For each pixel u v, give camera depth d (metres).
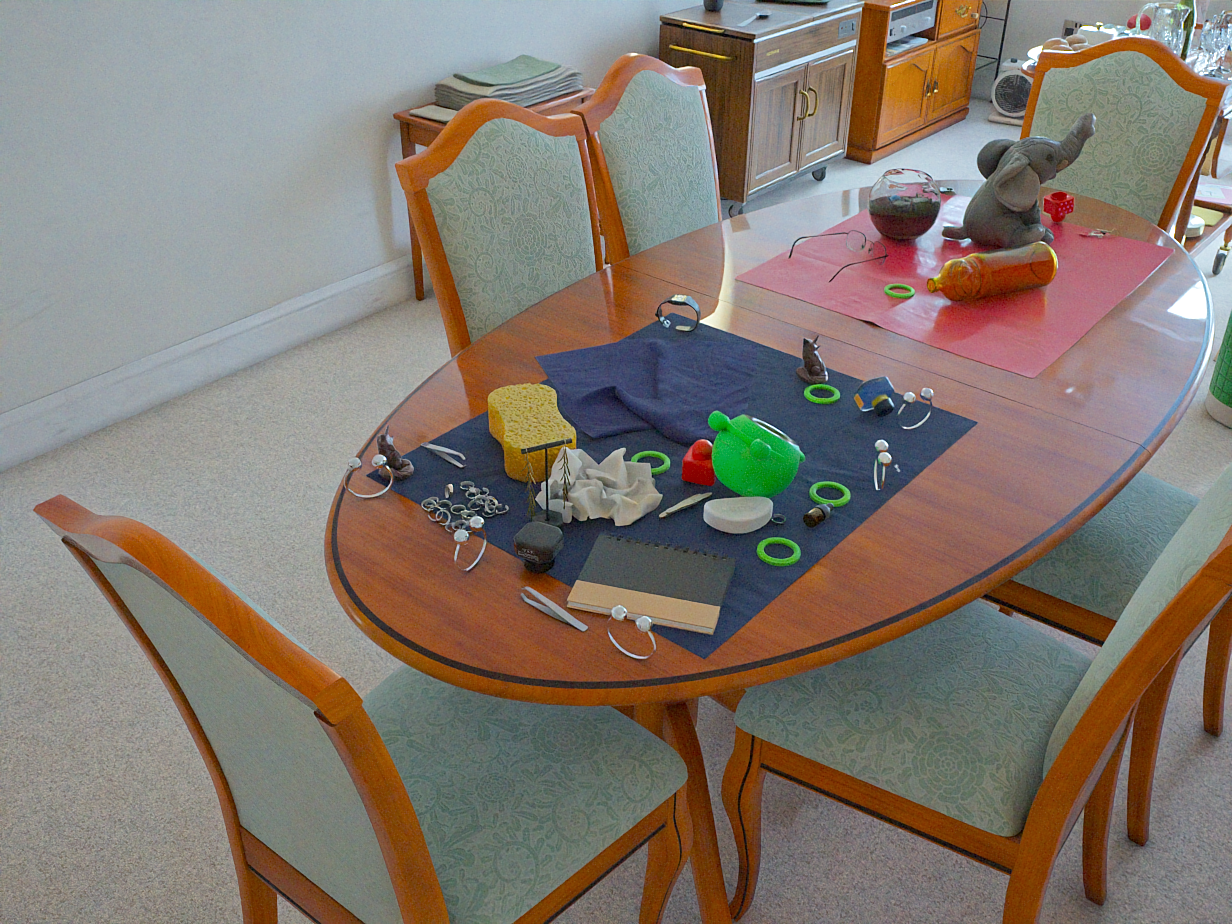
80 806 2.163
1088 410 1.913
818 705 1.711
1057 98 2.886
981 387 1.972
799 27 4.385
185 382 3.434
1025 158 2.370
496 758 1.589
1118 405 1.928
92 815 2.146
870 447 1.807
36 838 2.100
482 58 3.906
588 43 4.272
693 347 2.075
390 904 1.352
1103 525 2.059
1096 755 1.442
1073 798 1.494
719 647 1.424
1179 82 2.734
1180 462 3.203
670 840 1.690
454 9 3.742
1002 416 1.893
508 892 1.461
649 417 1.844
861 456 1.785
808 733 1.700
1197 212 4.165
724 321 2.168
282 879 1.543
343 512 1.647
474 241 2.228
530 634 1.439
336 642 2.551
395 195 3.824
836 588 1.521
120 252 3.155
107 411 3.270
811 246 2.469
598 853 1.560
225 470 3.108
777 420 1.871
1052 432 1.854
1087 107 2.843
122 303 3.211
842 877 2.057
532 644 1.424
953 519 1.653
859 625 1.461
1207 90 2.701
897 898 2.022
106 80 2.961
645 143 2.550
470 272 2.234
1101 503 1.707
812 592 1.514
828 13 4.490
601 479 1.691
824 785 1.721
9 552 2.799
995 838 1.599
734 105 4.353
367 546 1.583
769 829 2.143
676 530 1.621
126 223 3.139
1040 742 1.663
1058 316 2.204
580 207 2.404
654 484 1.684
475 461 1.760
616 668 1.391
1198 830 2.150
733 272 2.353
